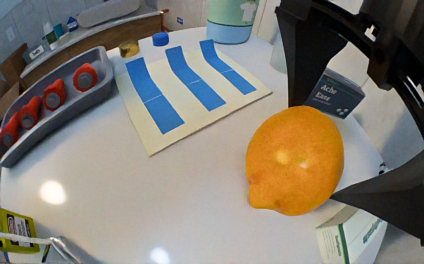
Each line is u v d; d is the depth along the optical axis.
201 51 0.230
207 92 0.176
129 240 0.094
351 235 0.070
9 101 0.372
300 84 0.097
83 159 0.122
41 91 0.155
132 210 0.107
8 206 0.067
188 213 0.111
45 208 0.087
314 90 0.161
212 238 0.103
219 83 0.188
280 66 0.242
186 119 0.153
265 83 0.205
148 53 0.223
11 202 0.072
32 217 0.077
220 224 0.109
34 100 0.127
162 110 0.156
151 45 0.240
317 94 0.165
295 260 0.093
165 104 0.161
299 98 0.109
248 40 0.288
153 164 0.129
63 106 0.119
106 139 0.136
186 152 0.138
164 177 0.124
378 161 0.158
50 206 0.090
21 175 0.094
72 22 0.592
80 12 0.557
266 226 0.110
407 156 0.122
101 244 0.087
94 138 0.135
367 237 0.066
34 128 0.100
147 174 0.124
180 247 0.097
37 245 0.063
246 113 0.169
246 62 0.230
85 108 0.147
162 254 0.092
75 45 0.573
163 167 0.129
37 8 0.316
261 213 0.115
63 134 0.132
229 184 0.126
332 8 0.051
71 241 0.081
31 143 0.109
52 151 0.119
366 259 0.079
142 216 0.106
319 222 0.111
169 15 0.699
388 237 0.159
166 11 0.673
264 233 0.106
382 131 0.176
